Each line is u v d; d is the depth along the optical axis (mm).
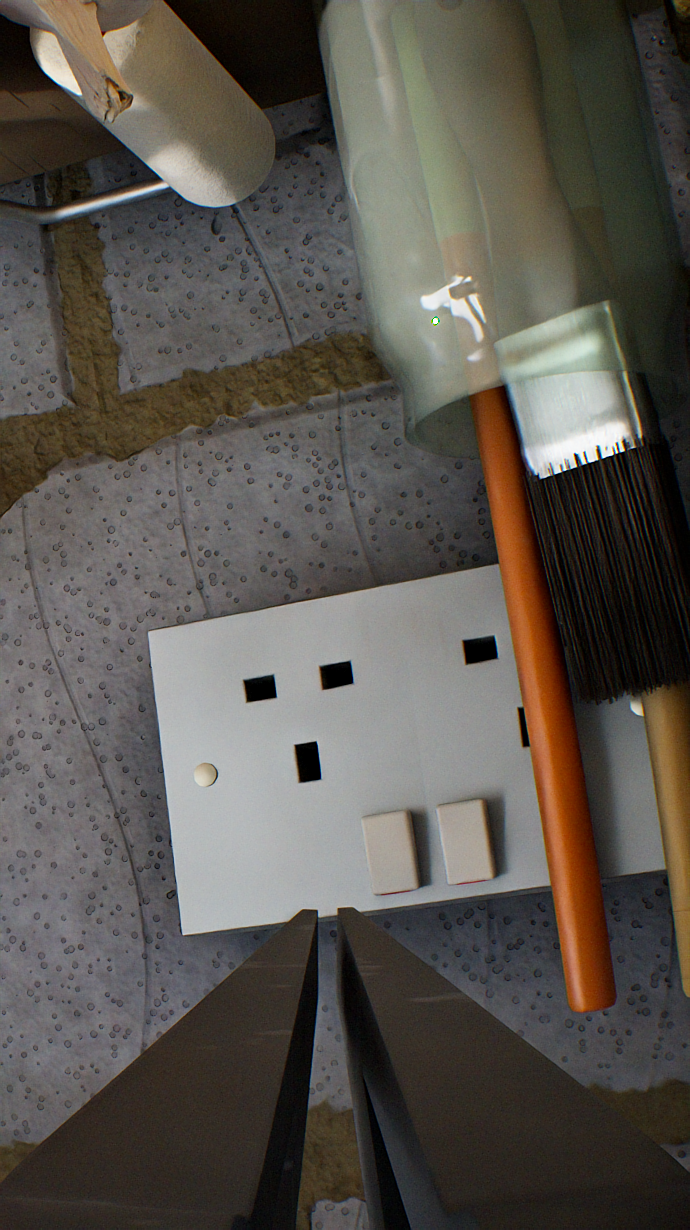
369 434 560
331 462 564
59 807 595
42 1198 136
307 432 568
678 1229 115
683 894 465
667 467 457
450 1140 140
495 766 500
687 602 454
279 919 523
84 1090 583
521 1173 134
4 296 617
